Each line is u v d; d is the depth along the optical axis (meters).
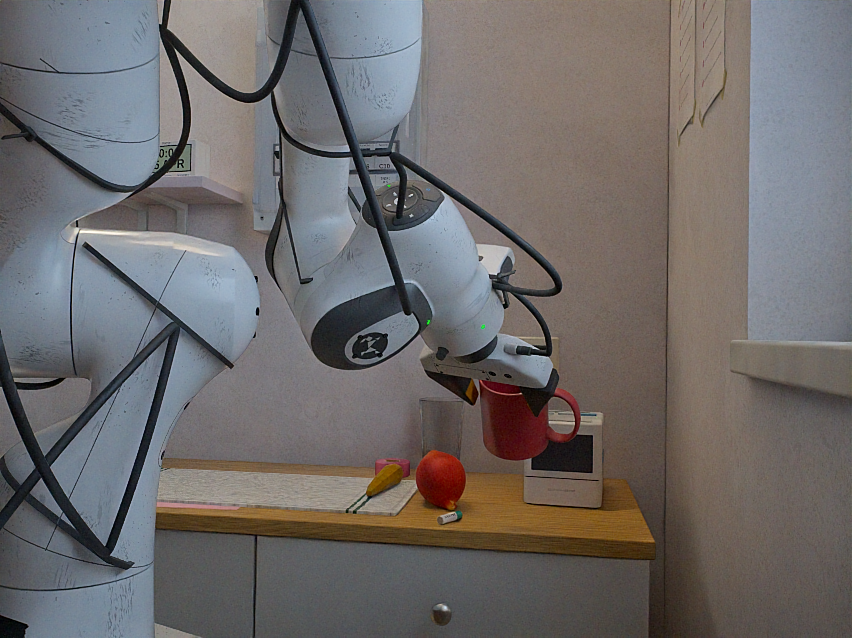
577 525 1.002
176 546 1.040
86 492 0.527
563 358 1.362
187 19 1.498
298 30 0.504
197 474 1.285
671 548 1.256
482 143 1.394
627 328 1.344
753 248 0.767
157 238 0.566
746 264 0.776
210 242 0.588
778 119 0.766
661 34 1.345
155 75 0.477
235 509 1.059
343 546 1.001
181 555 1.039
